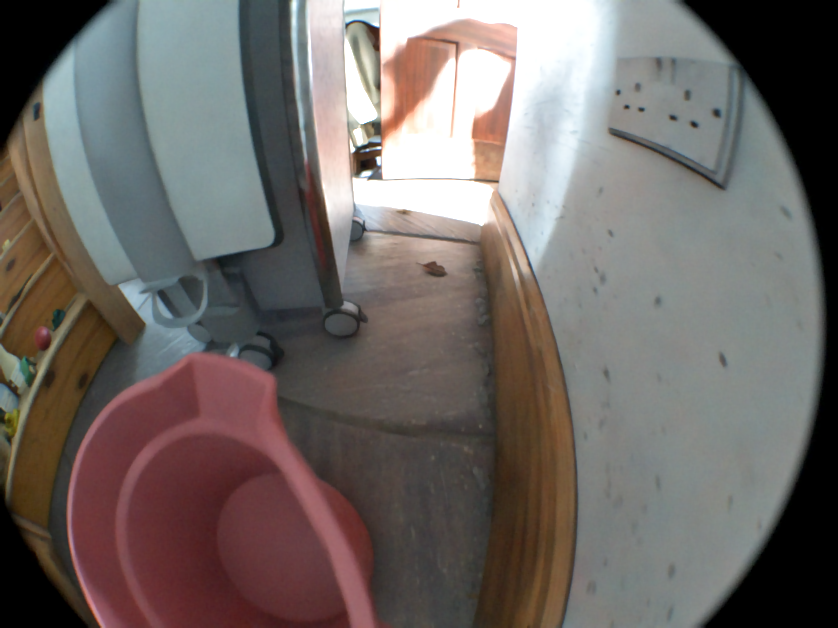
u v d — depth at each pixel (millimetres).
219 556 197
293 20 104
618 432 125
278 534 246
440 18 520
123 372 399
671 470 63
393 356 467
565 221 249
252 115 129
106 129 62
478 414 388
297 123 203
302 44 132
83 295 338
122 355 434
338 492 283
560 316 257
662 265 100
